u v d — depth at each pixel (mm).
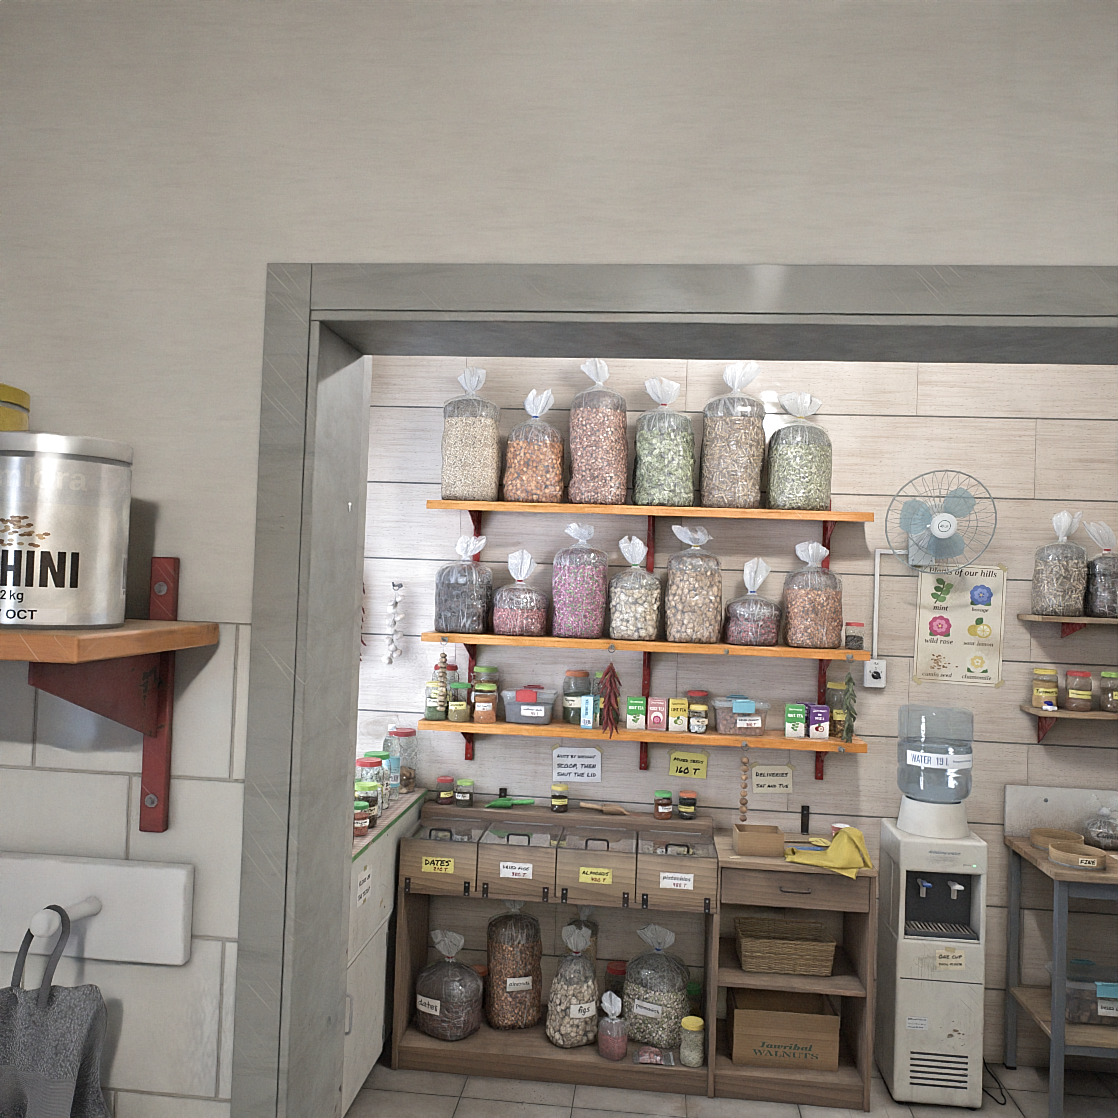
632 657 4045
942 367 3951
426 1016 3719
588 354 1027
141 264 949
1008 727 3889
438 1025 3696
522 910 4064
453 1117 3336
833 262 883
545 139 912
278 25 942
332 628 993
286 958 914
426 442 4157
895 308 873
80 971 937
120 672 854
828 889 3492
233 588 931
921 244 875
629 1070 3562
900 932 3532
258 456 932
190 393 941
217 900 925
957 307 868
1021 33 871
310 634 930
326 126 934
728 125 895
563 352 1022
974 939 3513
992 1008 3867
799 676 3976
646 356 1027
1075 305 858
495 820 3952
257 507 928
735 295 888
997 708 3895
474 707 3992
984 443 3926
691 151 898
